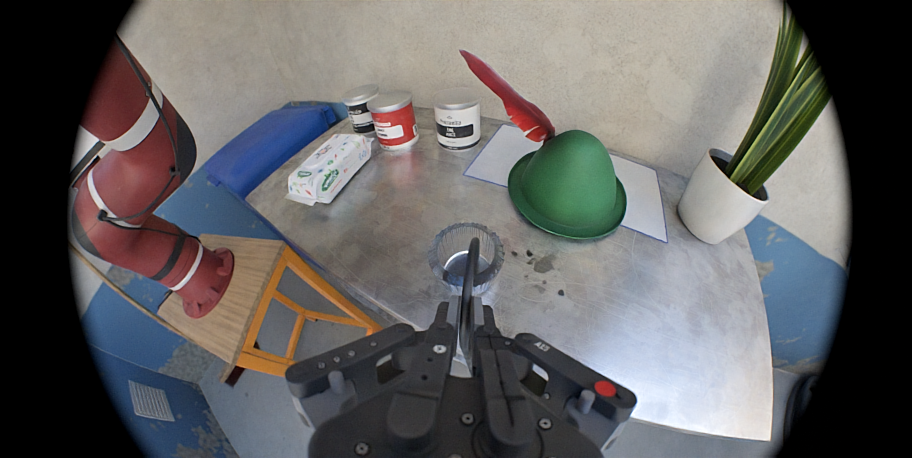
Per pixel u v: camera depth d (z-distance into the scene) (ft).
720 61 0.780
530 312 0.922
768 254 1.224
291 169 1.771
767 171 0.616
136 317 1.523
